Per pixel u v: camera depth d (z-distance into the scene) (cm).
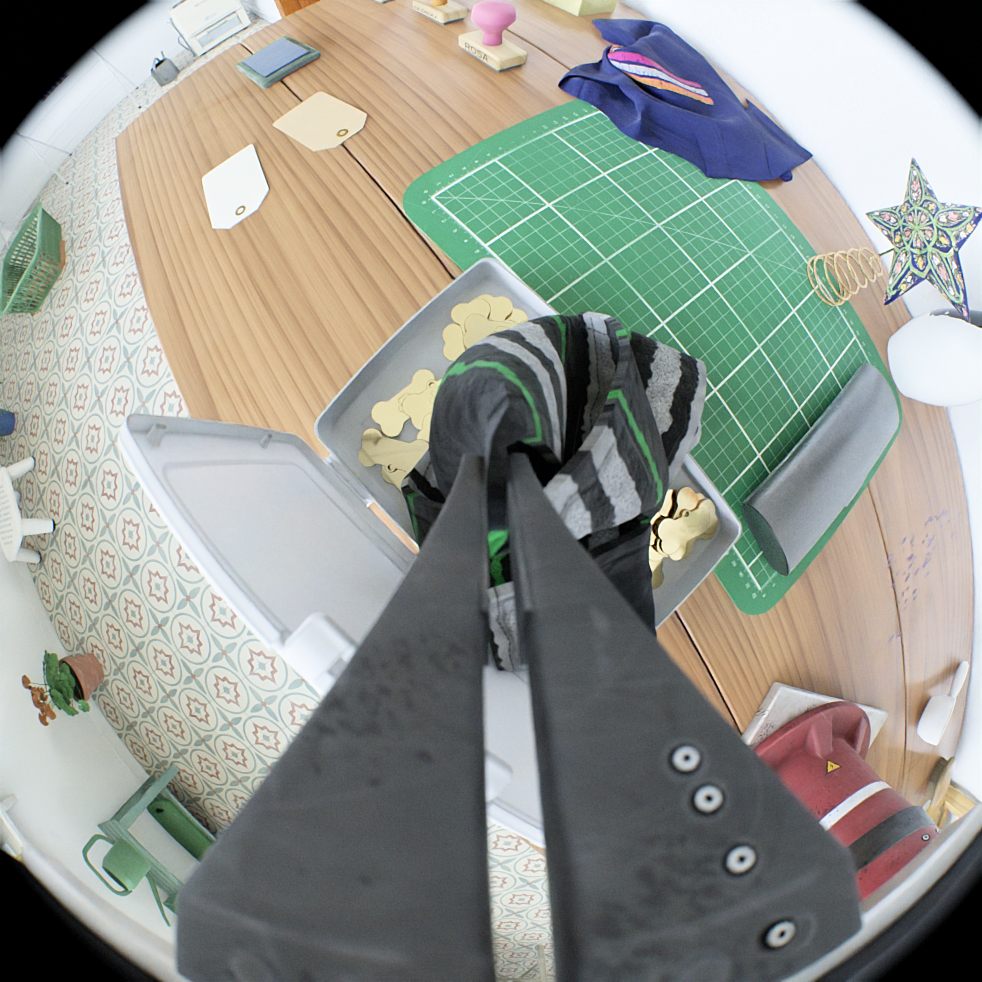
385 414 22.6
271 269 21.9
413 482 21.3
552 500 10.5
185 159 20.1
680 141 21.9
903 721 28.0
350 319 22.5
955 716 29.8
